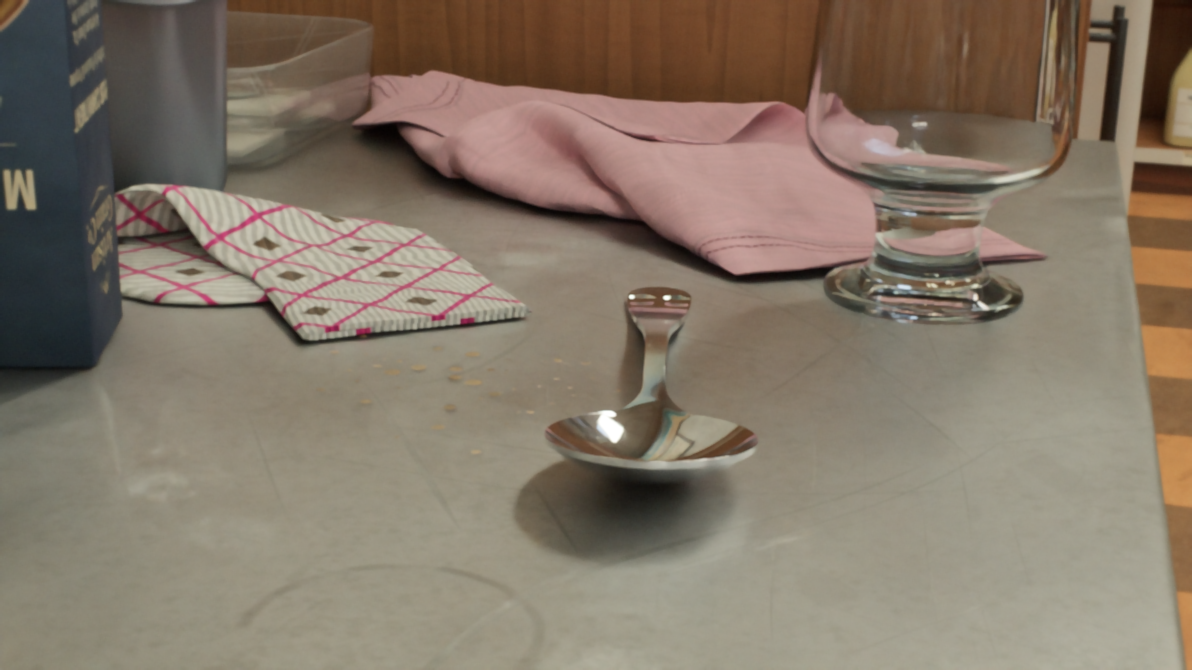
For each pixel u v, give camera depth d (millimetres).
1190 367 3334
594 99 841
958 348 552
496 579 394
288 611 378
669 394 508
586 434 459
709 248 630
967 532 423
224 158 703
